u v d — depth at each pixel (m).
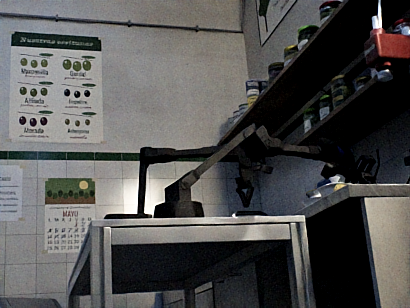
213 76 3.701
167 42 3.687
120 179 3.335
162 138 3.481
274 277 1.864
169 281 2.360
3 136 3.234
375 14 2.179
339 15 2.167
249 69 3.752
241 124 3.178
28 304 2.605
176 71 3.642
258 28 3.613
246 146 1.759
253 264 1.875
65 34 3.518
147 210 3.323
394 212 1.307
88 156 3.326
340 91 2.217
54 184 3.223
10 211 3.118
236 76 3.746
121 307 3.124
